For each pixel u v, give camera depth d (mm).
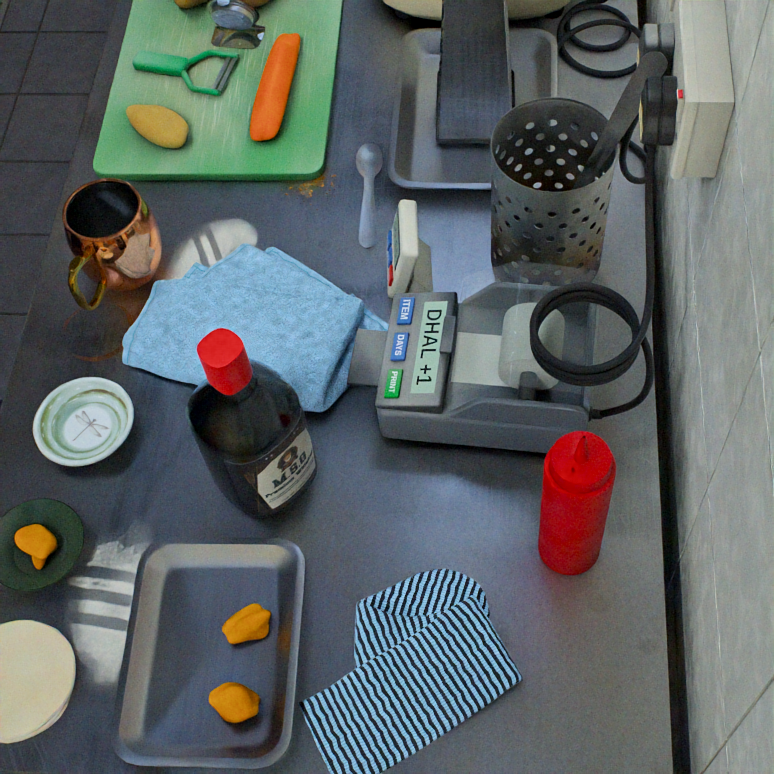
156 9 1399
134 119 1271
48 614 1023
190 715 967
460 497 1054
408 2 1330
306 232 1224
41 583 1018
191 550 1029
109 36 1400
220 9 1316
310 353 1094
